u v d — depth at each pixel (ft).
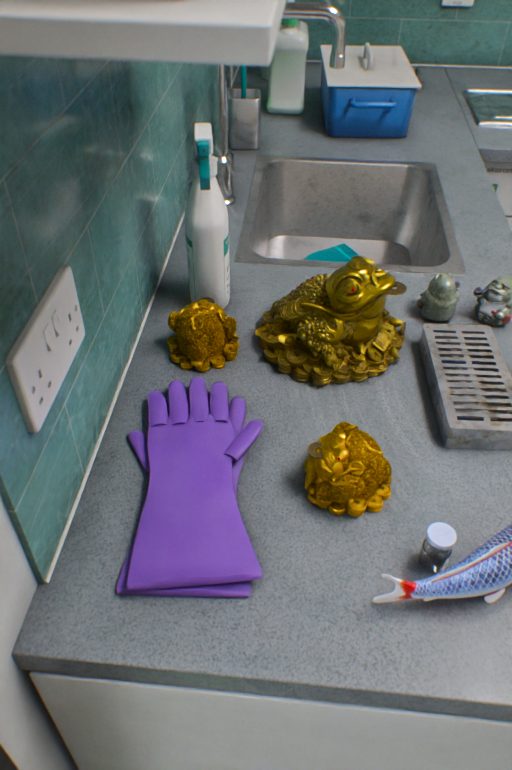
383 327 2.916
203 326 2.755
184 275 3.417
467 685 1.834
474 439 2.473
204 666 1.865
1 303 1.618
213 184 2.819
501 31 5.966
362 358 2.761
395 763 2.153
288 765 2.271
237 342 2.965
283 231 4.881
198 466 2.345
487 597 2.012
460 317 3.157
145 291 3.105
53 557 2.115
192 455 2.374
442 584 1.918
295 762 2.243
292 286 3.349
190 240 2.917
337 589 2.052
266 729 2.062
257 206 4.041
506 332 3.070
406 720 1.904
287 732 2.061
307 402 2.696
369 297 2.599
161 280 3.379
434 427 2.594
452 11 5.895
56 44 0.980
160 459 2.374
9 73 1.579
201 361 2.814
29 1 1.019
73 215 2.075
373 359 2.775
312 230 4.858
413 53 6.157
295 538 2.193
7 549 1.811
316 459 2.263
